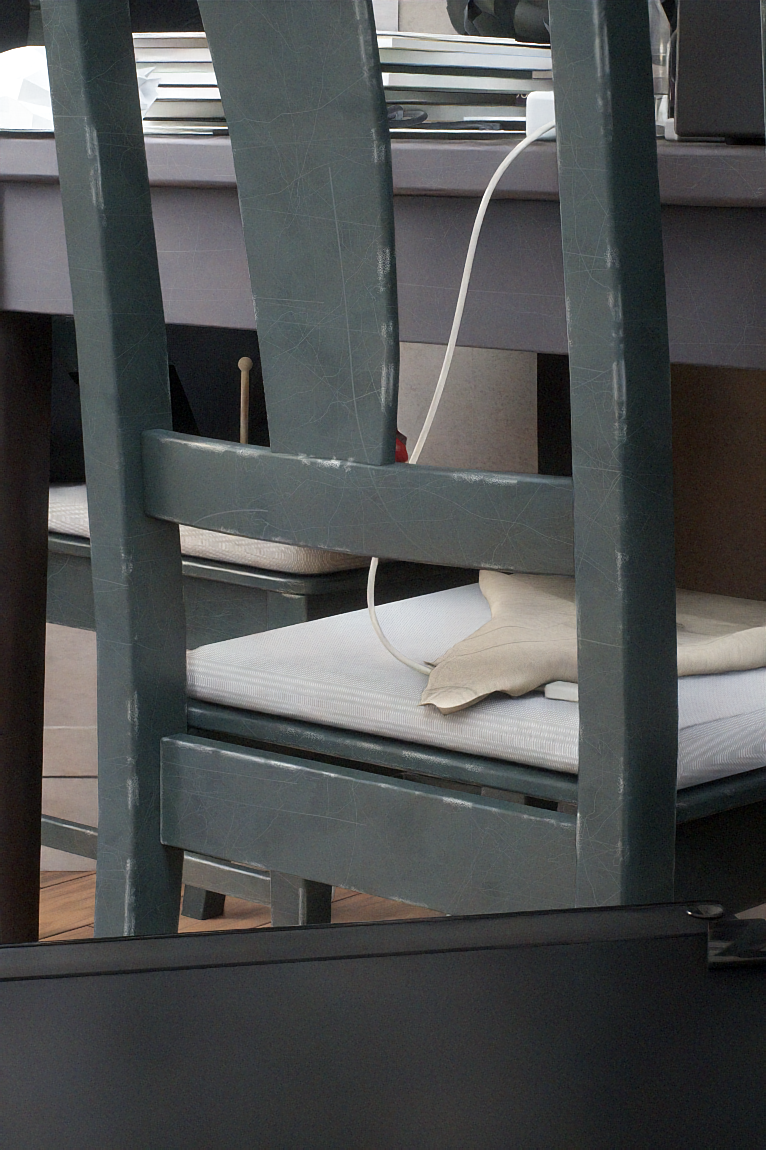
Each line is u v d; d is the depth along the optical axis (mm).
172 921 1612
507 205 1585
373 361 1396
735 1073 790
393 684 1523
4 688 1940
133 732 1569
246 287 1723
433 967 886
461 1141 735
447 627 1692
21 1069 786
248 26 1377
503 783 1460
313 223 1396
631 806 1352
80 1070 786
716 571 2563
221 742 1572
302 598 2057
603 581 1333
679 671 1535
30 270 1848
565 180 1292
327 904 2121
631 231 1294
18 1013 835
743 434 2525
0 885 1963
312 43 1355
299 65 1367
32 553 1943
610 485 1318
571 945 912
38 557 1948
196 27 2510
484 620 1717
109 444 1536
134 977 872
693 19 1425
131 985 863
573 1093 772
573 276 1303
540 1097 769
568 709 1459
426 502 1392
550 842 1409
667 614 1357
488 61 1994
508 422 2698
